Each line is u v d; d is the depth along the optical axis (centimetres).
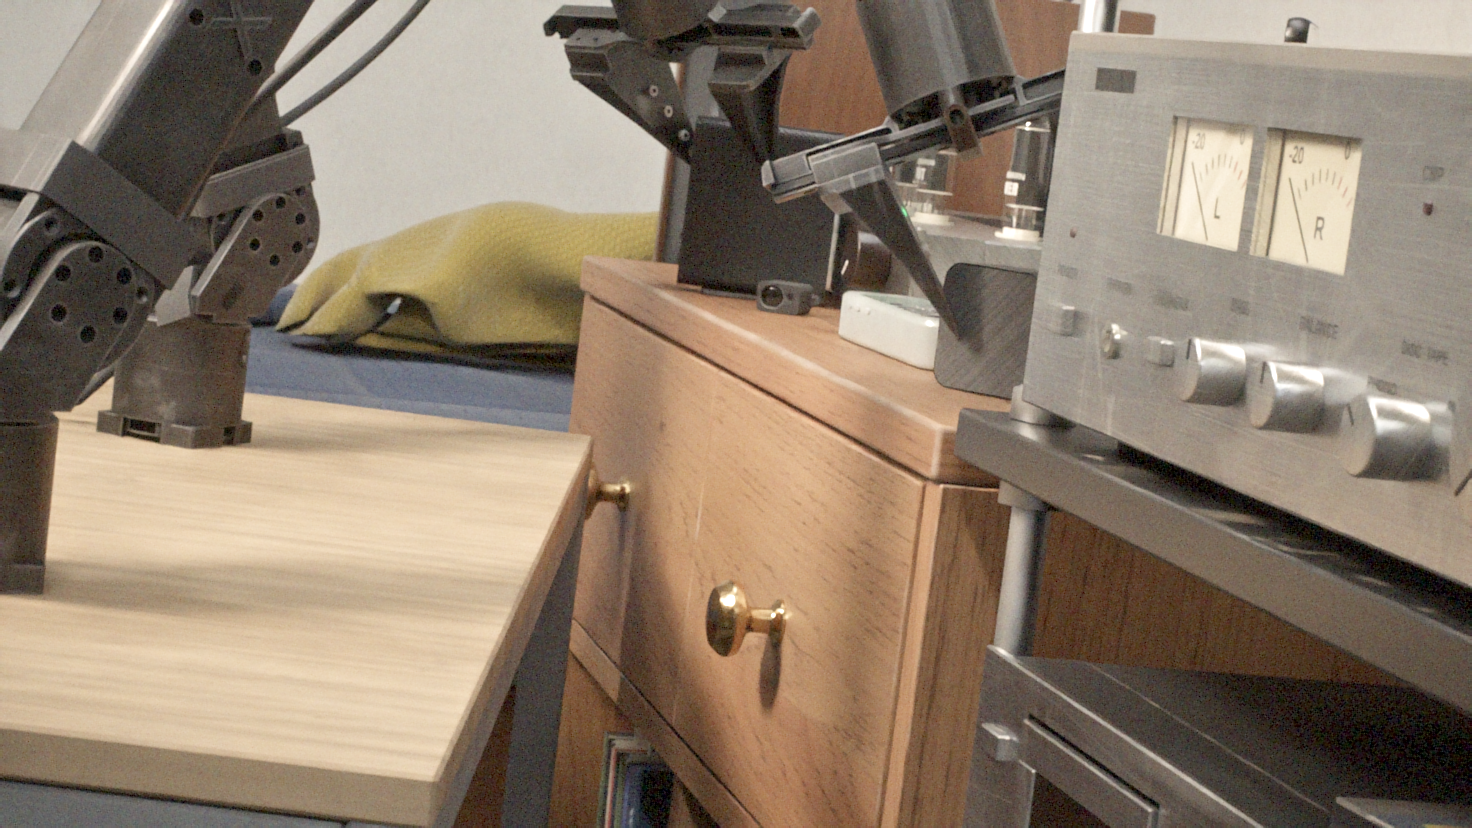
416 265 250.0
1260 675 118.9
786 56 159.6
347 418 157.6
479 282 248.9
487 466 146.5
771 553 136.4
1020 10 192.1
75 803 84.9
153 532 117.3
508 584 115.7
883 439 121.0
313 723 89.1
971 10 126.5
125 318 102.8
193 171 105.1
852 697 122.4
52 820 85.0
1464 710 73.3
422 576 115.1
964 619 115.7
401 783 84.7
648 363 164.3
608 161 314.5
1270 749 97.9
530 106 311.8
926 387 128.3
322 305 253.6
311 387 229.2
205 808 85.0
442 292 246.5
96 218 102.1
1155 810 92.8
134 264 103.6
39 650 94.3
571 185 313.9
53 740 84.6
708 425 150.0
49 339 100.8
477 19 309.3
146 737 85.0
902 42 126.5
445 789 87.8
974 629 115.9
